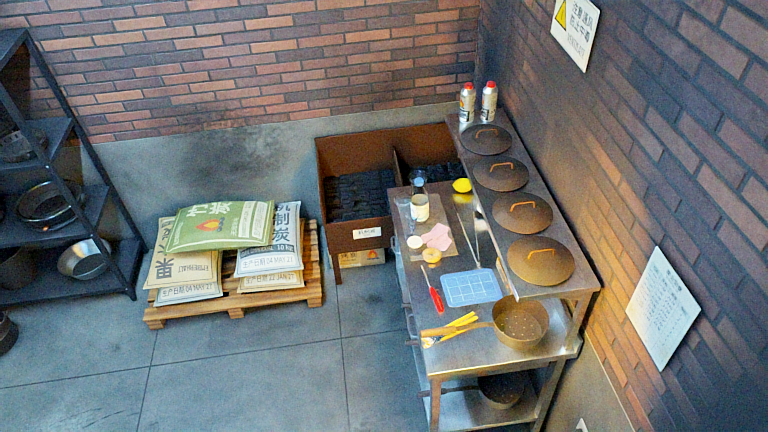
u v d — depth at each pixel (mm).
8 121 2811
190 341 3105
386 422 2692
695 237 1275
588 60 1683
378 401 2777
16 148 2644
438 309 2188
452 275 2332
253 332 3124
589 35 1627
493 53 2638
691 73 1214
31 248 3516
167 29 2632
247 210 3090
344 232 3010
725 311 1211
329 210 3141
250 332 3127
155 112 2940
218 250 3030
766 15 991
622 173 1574
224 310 3136
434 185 2775
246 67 2828
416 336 2249
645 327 1526
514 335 2099
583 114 1764
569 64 1819
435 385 2110
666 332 1424
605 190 1683
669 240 1383
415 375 2872
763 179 1048
